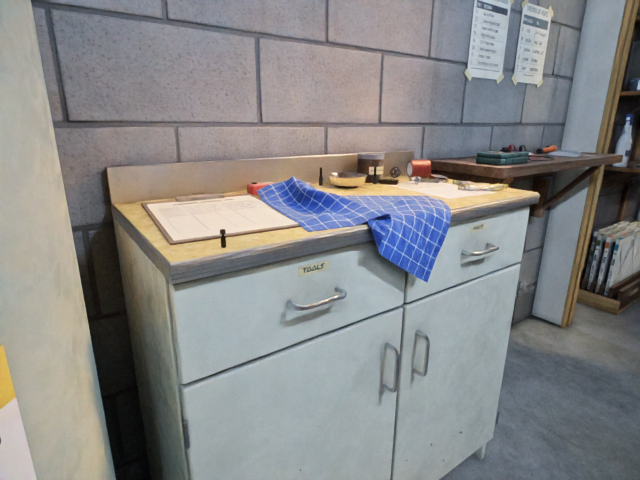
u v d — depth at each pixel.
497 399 1.162
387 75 1.176
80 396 0.417
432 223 0.752
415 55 1.226
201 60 0.862
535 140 1.760
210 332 0.553
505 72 1.512
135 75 0.796
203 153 0.913
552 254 2.024
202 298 0.534
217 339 0.562
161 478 0.851
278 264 0.593
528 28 1.525
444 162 1.307
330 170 1.110
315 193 0.761
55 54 0.718
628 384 1.612
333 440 0.766
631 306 2.295
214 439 0.600
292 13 0.958
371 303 0.736
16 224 0.320
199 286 0.527
